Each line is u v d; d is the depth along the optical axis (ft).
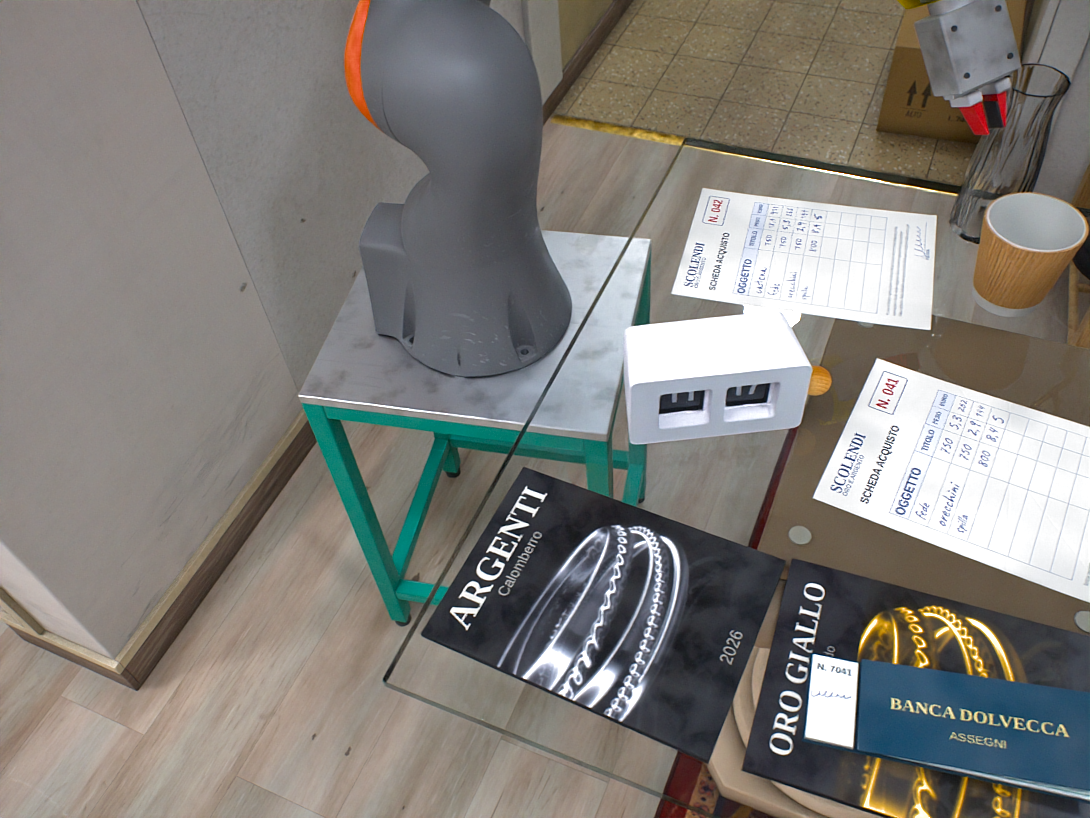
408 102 3.181
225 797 5.136
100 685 5.618
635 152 8.560
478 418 3.915
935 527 3.016
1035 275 3.355
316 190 5.936
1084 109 6.741
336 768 5.189
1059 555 2.918
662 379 3.069
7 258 4.020
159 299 4.920
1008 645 2.724
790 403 3.205
